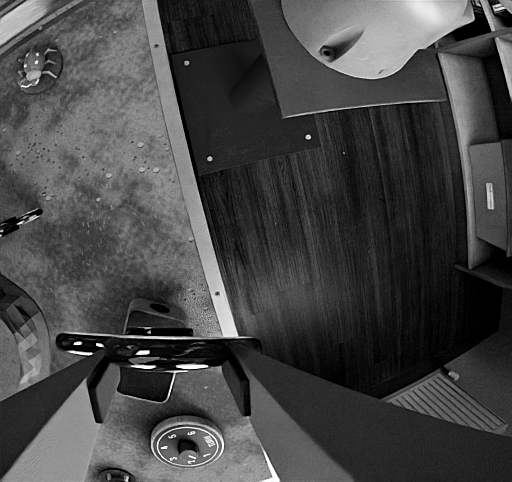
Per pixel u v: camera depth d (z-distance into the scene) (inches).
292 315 56.28
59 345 3.85
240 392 2.81
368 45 14.60
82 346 3.77
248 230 51.19
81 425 2.08
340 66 17.10
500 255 59.74
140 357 2.61
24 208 11.88
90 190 12.52
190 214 13.71
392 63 16.31
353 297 58.40
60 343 3.83
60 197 12.24
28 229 12.13
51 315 13.19
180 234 13.85
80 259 13.03
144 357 2.61
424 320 64.40
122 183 12.79
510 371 53.76
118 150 12.43
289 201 51.63
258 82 31.57
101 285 13.50
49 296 12.99
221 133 46.42
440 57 46.83
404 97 19.07
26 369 12.04
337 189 53.02
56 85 11.00
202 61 43.09
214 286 14.66
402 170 55.11
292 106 17.67
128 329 3.95
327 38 15.33
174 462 15.82
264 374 2.64
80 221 12.69
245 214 50.51
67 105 11.38
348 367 62.07
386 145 53.31
